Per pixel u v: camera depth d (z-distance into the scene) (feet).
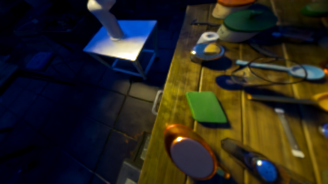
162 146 0.875
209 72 1.074
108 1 1.576
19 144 4.041
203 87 1.018
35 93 5.287
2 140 4.362
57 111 4.311
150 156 0.864
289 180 0.468
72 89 4.710
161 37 4.801
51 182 3.089
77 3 7.574
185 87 1.064
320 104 0.739
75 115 3.996
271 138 0.732
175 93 1.061
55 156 3.434
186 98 1.009
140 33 2.238
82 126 3.697
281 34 0.995
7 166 3.724
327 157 0.632
